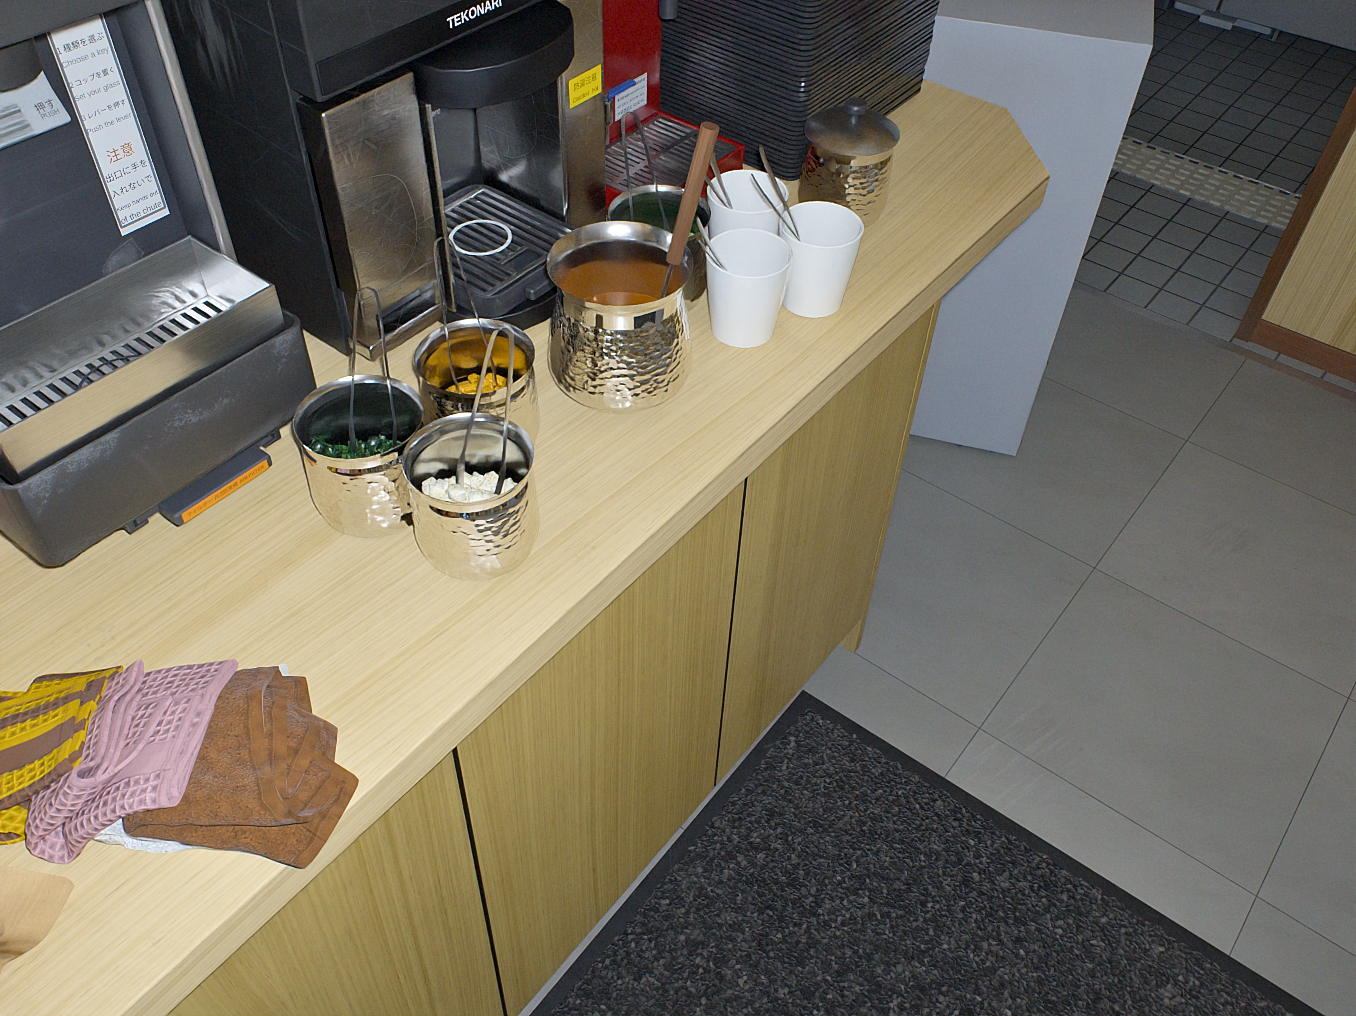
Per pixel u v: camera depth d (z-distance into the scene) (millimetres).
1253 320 2618
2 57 750
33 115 873
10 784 824
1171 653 2037
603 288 1192
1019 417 2281
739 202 1336
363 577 1012
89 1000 762
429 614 986
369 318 1131
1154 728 1929
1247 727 1936
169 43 877
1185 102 3442
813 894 1705
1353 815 1830
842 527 1617
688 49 1444
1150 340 2652
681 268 1116
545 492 1090
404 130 1055
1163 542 2219
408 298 1201
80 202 932
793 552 1498
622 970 1622
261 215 1134
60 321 953
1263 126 3352
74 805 788
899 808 1807
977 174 1510
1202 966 1652
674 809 1606
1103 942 1672
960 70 1848
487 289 1212
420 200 1112
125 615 977
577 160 1271
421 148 1082
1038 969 1640
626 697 1274
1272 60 3641
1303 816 1826
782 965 1633
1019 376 2215
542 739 1149
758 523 1347
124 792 785
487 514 951
